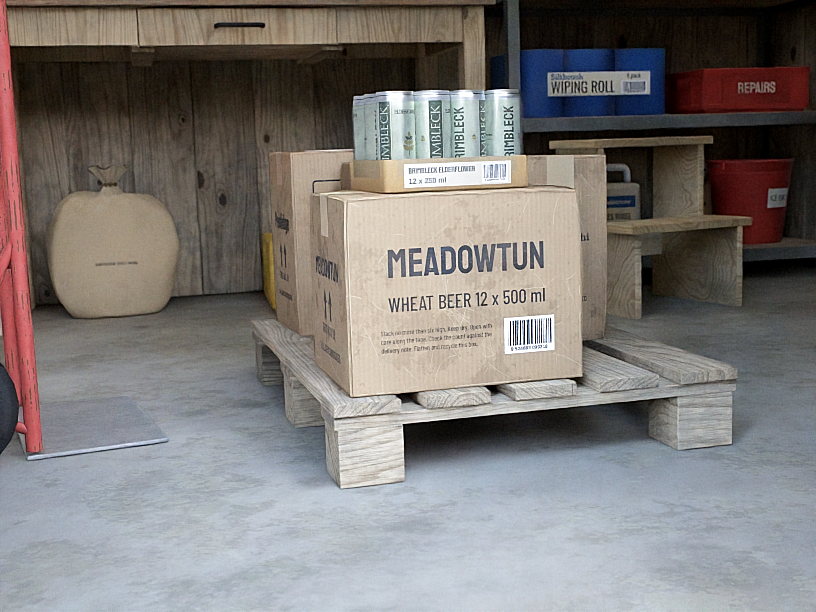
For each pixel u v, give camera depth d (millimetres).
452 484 1495
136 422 1866
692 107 3546
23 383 1662
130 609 1117
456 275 1517
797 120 3472
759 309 2915
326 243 1588
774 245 3560
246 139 3535
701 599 1097
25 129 3375
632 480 1487
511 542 1270
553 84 3339
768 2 3729
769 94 3518
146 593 1156
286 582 1174
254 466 1611
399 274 1496
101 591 1166
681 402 1609
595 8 3733
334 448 1504
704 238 3051
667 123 3370
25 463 1666
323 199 1583
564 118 3290
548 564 1200
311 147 3587
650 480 1484
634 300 2807
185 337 2764
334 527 1340
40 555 1277
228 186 3541
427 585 1154
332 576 1186
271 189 2164
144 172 3474
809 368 2161
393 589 1146
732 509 1358
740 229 2943
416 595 1129
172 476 1574
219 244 3558
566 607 1088
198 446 1731
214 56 3247
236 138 3527
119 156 3450
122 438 1763
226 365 2383
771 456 1577
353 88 3594
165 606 1121
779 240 3647
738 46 3895
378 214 1479
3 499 1492
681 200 3118
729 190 3604
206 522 1373
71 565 1243
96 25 2838
